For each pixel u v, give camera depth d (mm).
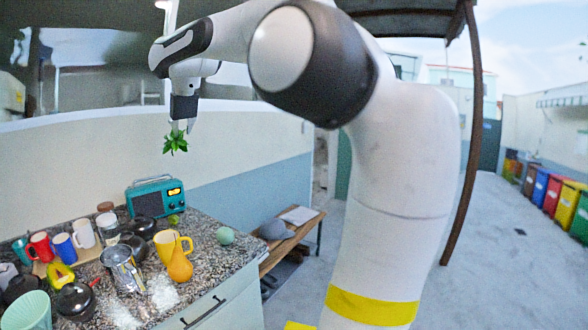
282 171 1723
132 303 321
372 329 143
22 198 288
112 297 313
